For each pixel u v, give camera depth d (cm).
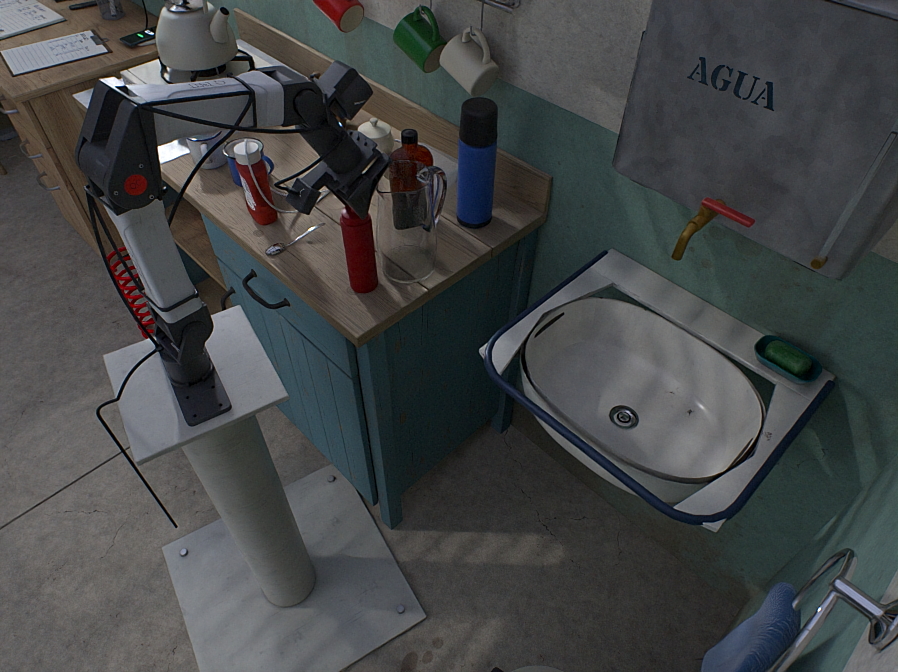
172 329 90.3
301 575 156.1
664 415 116.9
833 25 65.8
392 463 155.5
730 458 105.9
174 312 89.1
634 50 104.5
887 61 64.0
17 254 257.0
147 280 85.0
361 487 170.9
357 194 100.6
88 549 174.5
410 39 128.3
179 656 156.4
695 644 159.3
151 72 167.8
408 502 184.8
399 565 172.2
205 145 142.4
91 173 73.6
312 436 181.1
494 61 127.9
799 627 65.7
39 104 202.6
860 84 66.8
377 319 116.4
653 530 175.3
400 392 143.4
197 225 198.2
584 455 104.6
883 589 61.0
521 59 122.6
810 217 78.1
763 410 104.4
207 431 95.4
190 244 191.9
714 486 94.0
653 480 96.5
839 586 52.2
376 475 160.8
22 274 249.0
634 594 167.6
